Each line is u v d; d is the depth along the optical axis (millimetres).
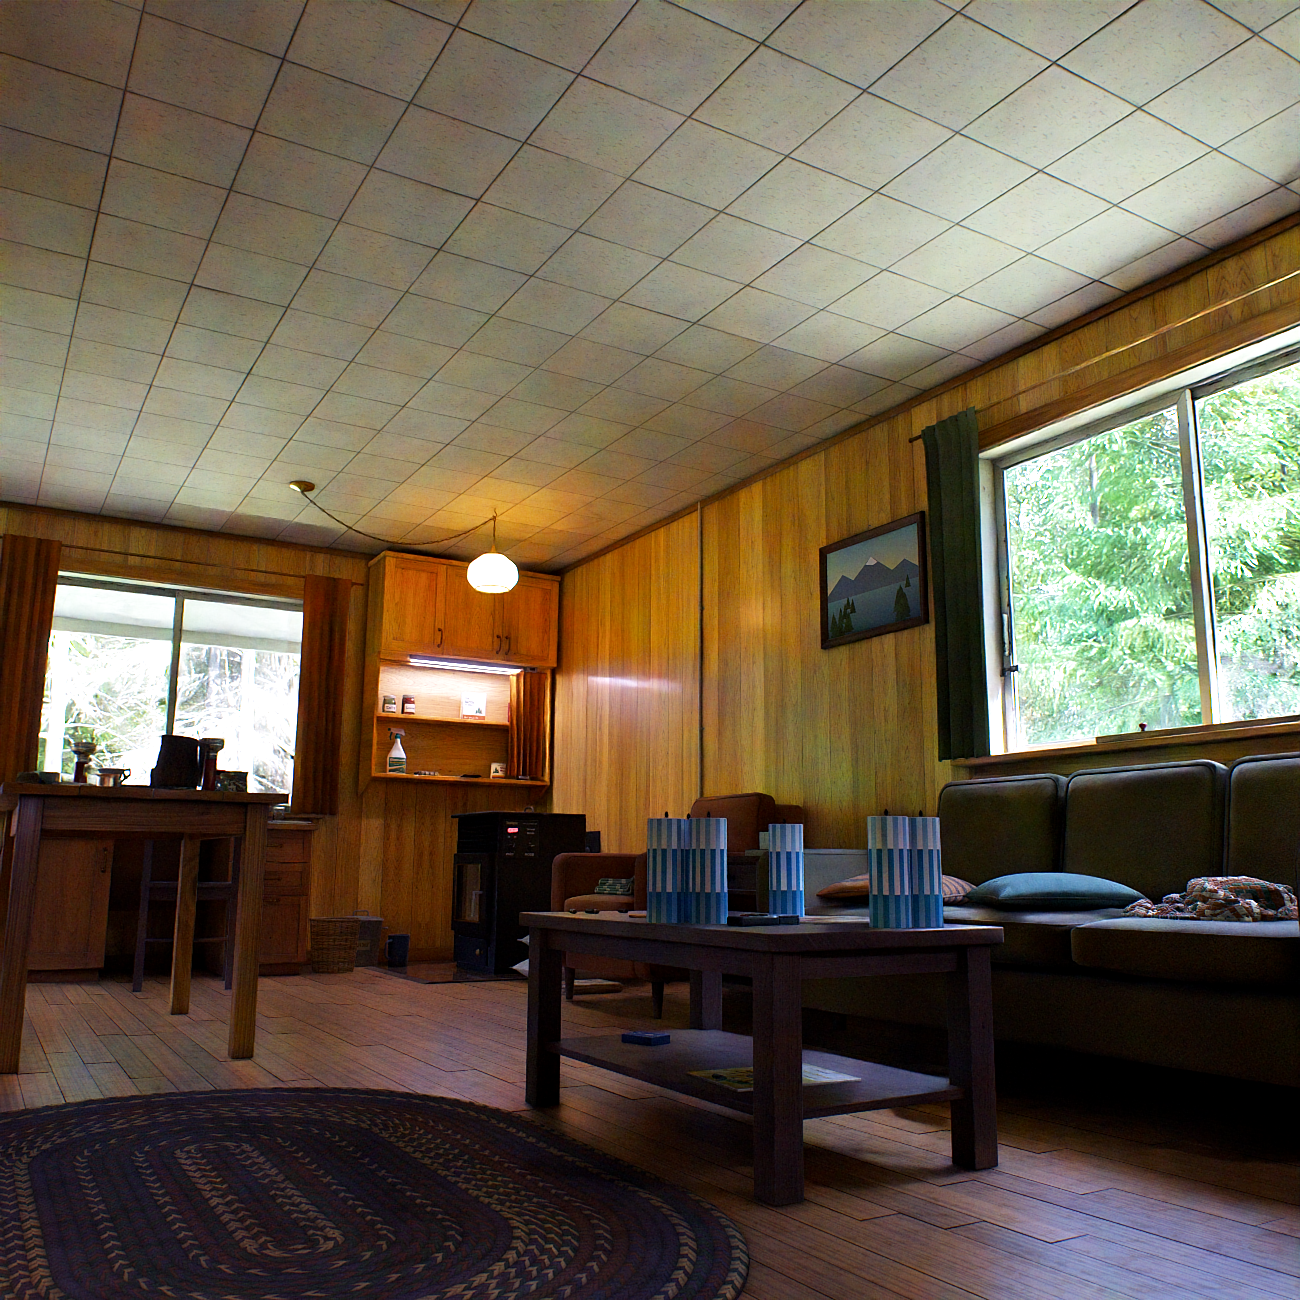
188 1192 1854
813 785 4824
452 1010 4342
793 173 3055
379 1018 4092
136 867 5854
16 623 5734
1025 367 4038
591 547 6652
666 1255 1580
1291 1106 2621
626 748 6228
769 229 3329
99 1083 2806
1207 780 2995
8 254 3475
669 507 5906
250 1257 1551
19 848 3000
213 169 3049
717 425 4810
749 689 5293
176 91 2738
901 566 4484
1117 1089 2833
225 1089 2724
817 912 3350
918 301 3743
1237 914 2340
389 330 3972
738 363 4218
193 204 3212
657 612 6086
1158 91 2710
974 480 4070
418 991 4995
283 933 5663
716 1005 2879
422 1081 2892
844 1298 1440
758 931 1961
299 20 2511
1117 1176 2021
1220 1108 2600
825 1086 2114
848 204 3197
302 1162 2059
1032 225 3290
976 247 3412
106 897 5276
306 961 6280
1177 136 2876
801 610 5015
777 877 2506
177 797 3173
